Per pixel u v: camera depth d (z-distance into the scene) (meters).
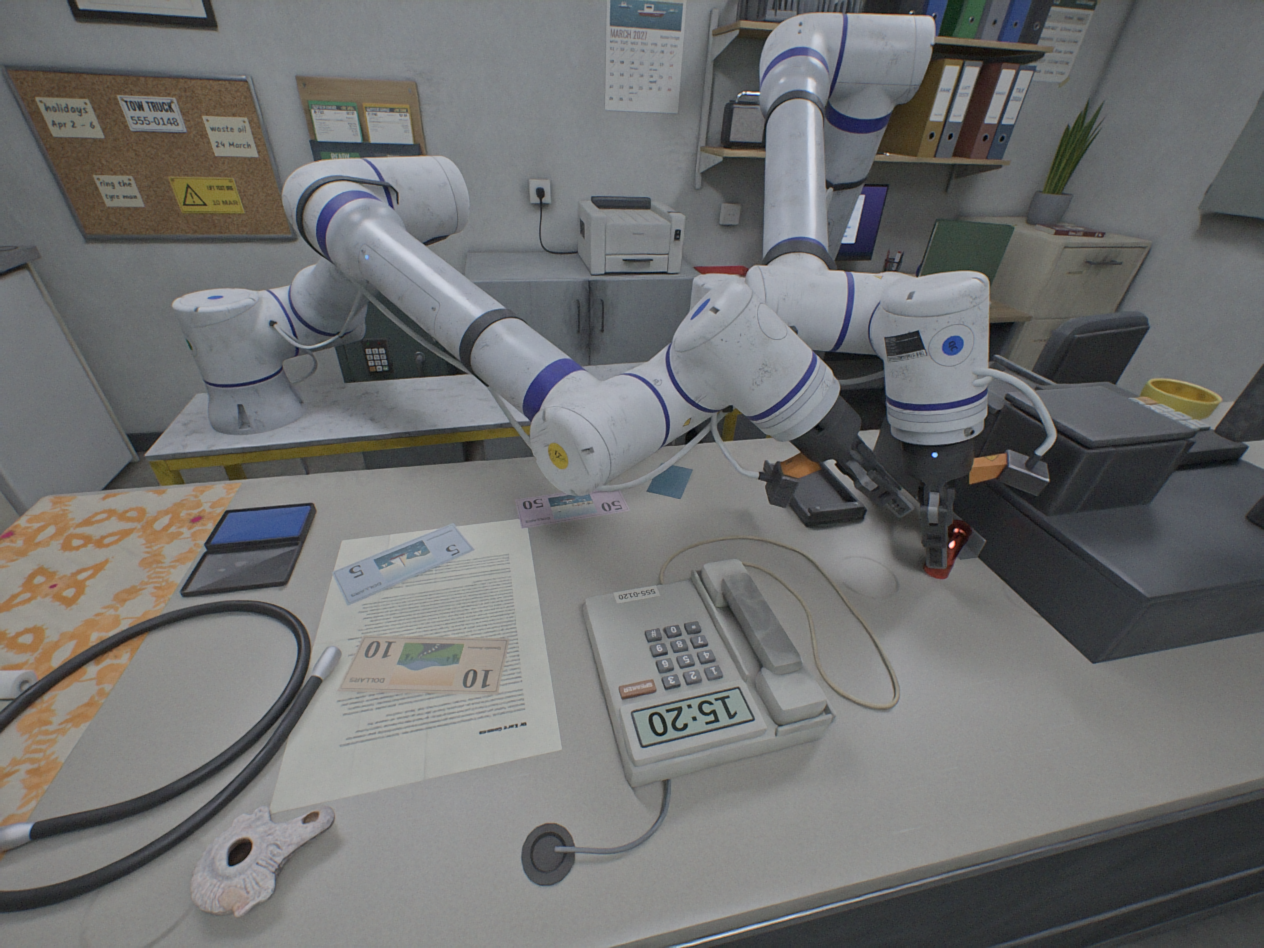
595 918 0.386
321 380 2.483
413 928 0.377
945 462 0.610
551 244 2.364
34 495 1.864
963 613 0.640
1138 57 2.314
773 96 0.868
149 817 0.428
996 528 0.690
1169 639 0.590
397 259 0.675
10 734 0.477
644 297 2.118
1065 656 0.593
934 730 0.515
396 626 0.592
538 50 1.984
